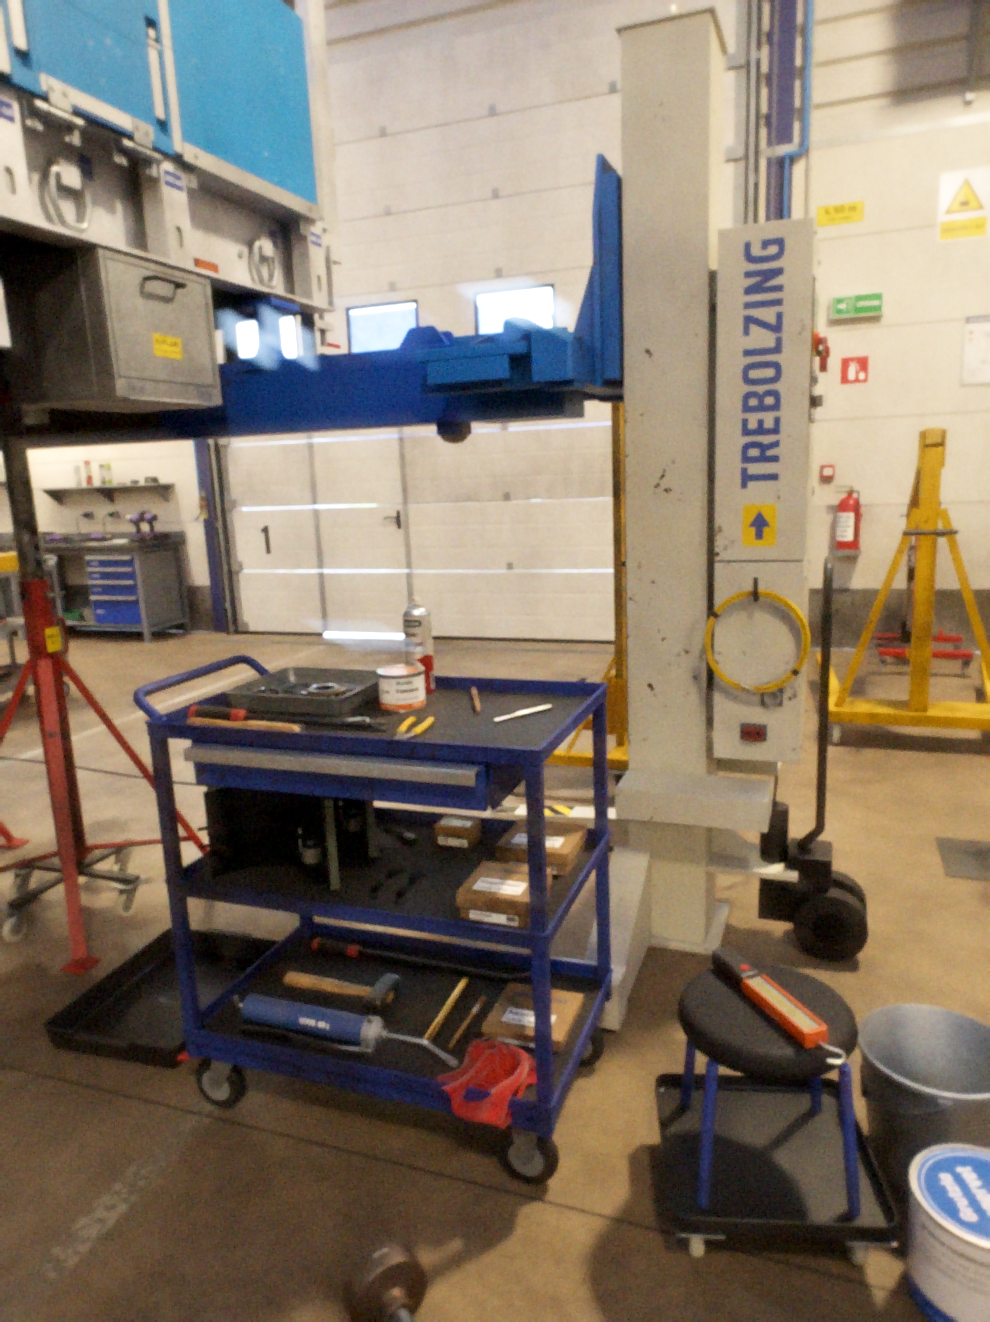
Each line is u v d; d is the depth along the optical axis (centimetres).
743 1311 153.7
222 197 271.2
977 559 629.0
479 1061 182.2
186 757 181.0
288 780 177.4
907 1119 171.7
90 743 509.2
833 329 630.9
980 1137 168.2
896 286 612.6
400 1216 176.0
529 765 158.1
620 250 236.1
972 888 297.6
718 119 234.9
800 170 618.4
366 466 769.8
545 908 164.1
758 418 223.8
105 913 305.7
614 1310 154.8
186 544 858.6
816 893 257.7
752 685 237.6
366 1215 176.6
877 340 623.0
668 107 224.0
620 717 390.7
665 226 229.7
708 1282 159.3
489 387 233.1
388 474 764.2
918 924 276.3
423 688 198.0
